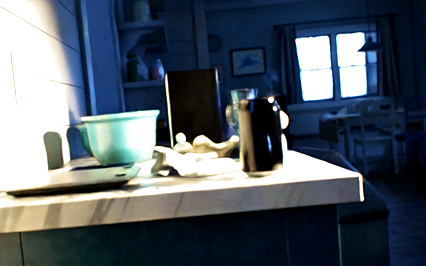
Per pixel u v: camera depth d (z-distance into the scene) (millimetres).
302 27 8367
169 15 4402
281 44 8316
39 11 1291
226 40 8402
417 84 8349
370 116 7023
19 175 1019
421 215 4270
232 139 1136
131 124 1188
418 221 4085
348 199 722
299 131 8440
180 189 735
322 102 8427
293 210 745
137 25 2981
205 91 1436
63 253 755
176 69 4433
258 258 751
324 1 8332
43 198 773
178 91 1410
